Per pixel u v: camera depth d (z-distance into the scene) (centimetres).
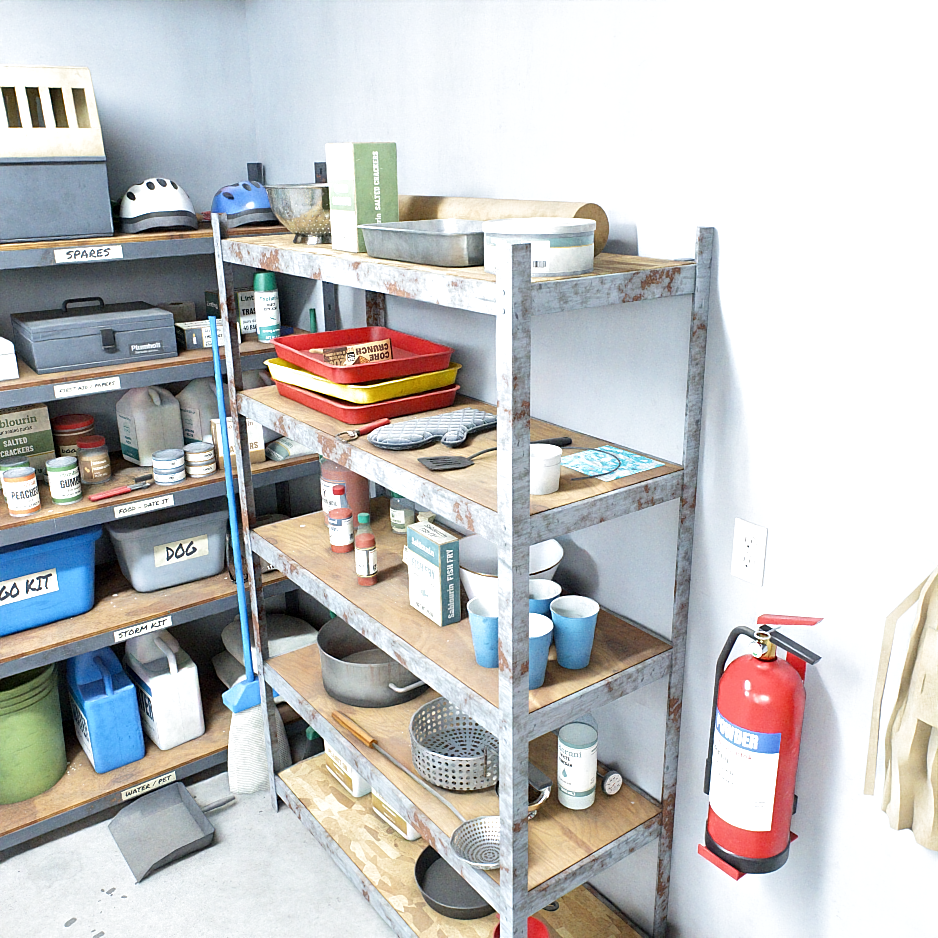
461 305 148.2
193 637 328.5
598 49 173.6
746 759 157.8
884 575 147.9
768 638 153.0
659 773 201.8
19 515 237.4
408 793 205.9
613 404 189.9
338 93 251.2
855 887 165.1
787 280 151.2
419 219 201.7
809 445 154.2
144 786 274.7
